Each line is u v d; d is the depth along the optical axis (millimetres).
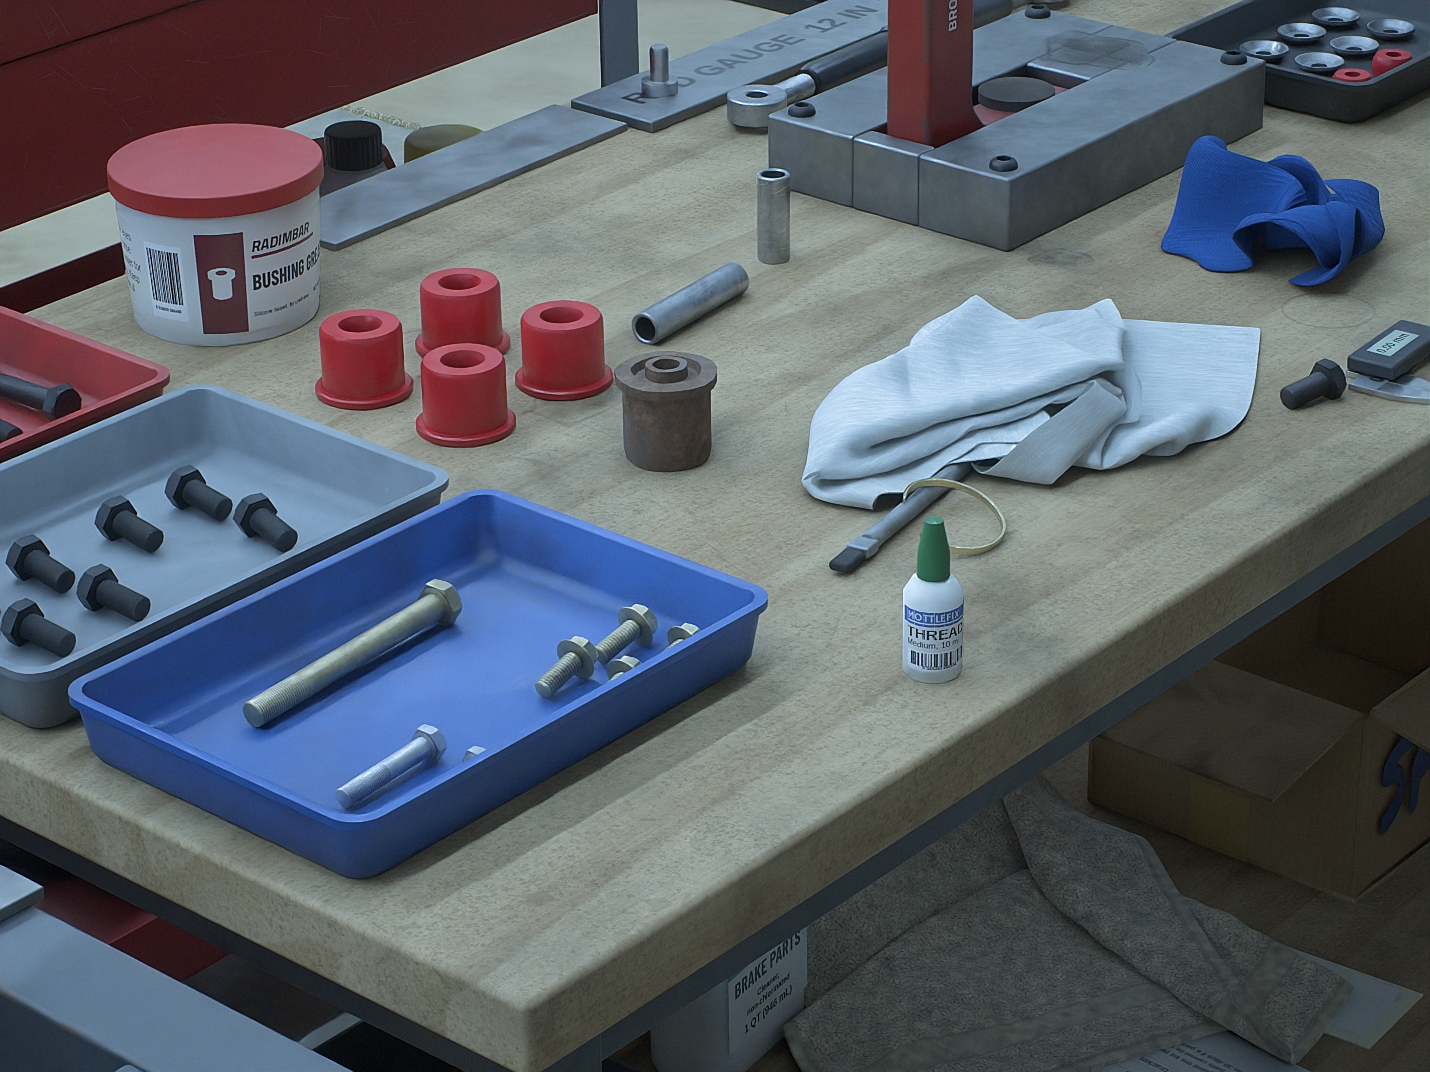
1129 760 2518
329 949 1468
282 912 1480
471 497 1725
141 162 1986
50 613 1692
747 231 2125
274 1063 1356
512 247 2108
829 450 1797
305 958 1481
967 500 1793
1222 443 1849
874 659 1645
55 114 2220
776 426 1876
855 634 1667
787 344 1973
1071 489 1803
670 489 1810
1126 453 1819
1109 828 2461
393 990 1448
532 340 1905
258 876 1486
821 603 1695
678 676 1593
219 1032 1375
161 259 1963
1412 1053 2271
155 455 1833
